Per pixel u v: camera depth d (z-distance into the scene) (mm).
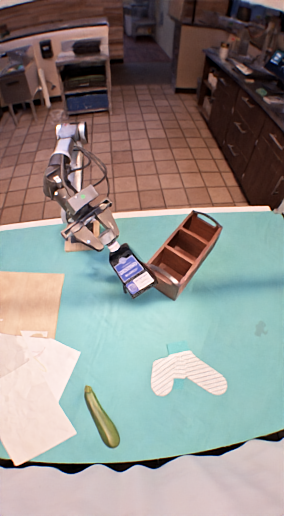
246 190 1950
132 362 736
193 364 732
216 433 628
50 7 2669
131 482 455
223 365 734
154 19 4610
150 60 4016
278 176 1479
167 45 4156
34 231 970
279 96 1508
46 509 313
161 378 707
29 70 2201
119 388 694
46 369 710
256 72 1634
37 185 2109
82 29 2159
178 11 2130
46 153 2354
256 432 624
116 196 2045
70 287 854
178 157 2337
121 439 618
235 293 859
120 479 506
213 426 639
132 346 761
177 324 800
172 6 2283
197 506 299
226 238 976
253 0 104
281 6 105
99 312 813
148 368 728
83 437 614
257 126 1593
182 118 2751
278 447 482
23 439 593
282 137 1344
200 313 820
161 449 605
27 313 795
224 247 954
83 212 574
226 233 989
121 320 802
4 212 1948
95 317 804
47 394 671
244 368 728
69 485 450
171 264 867
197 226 929
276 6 105
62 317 799
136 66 3786
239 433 625
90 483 426
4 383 675
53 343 751
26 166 2252
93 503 335
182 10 2043
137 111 2810
